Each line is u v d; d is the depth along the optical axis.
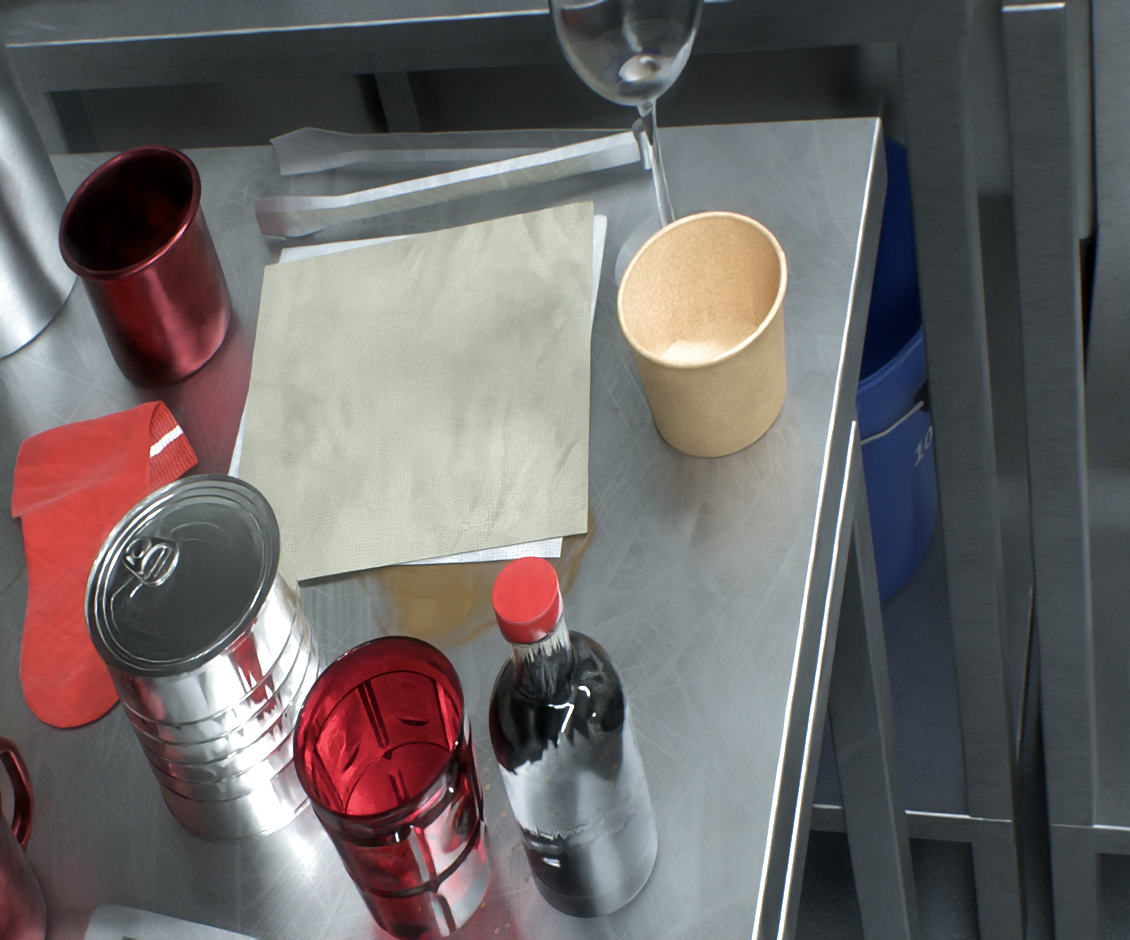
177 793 1.101
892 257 1.957
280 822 1.106
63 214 1.285
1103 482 1.974
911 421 1.828
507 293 1.261
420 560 1.173
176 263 1.257
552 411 1.202
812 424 1.148
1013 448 2.022
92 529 1.253
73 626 1.221
